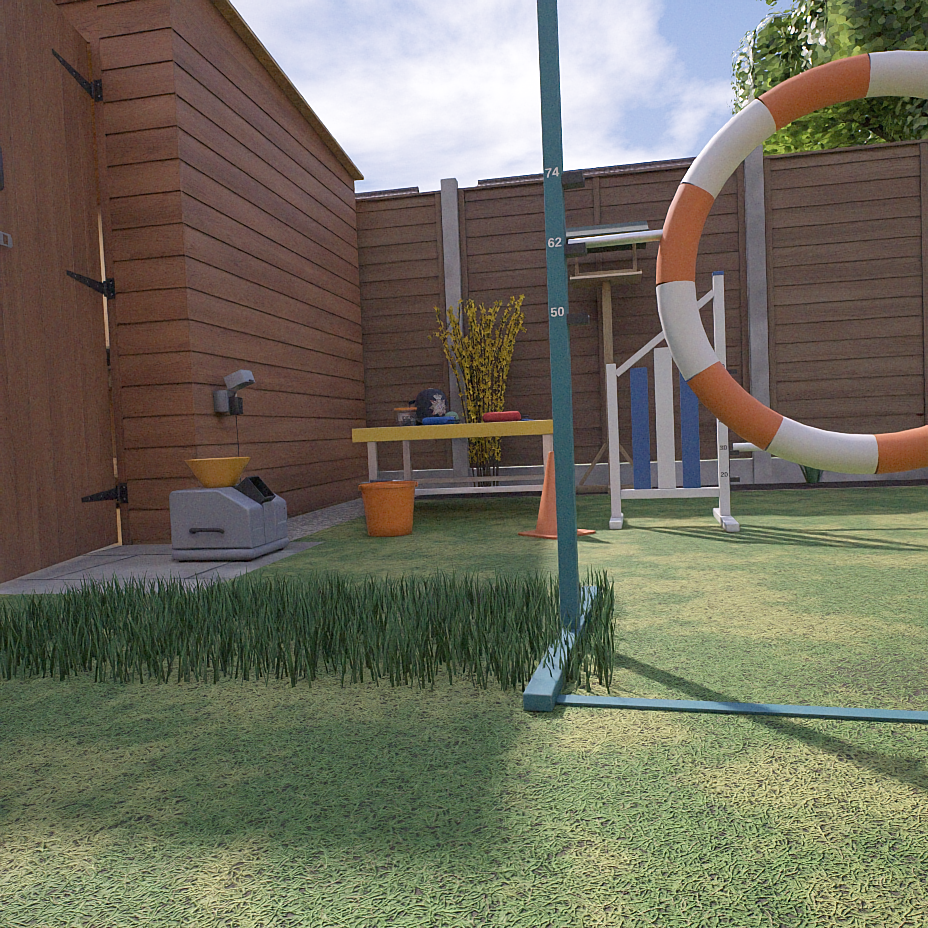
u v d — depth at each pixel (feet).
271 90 12.259
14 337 7.579
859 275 14.641
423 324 16.287
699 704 3.393
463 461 16.134
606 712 3.393
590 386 15.696
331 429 14.335
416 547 8.610
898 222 14.477
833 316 14.764
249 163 11.413
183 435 9.700
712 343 15.206
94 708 3.737
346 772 2.900
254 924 2.010
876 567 6.350
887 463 4.001
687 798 2.584
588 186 15.502
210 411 10.064
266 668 4.272
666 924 1.938
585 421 15.752
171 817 2.608
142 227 9.683
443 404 12.625
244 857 2.337
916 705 3.316
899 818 2.397
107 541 9.550
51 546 8.129
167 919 2.048
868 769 2.737
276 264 12.217
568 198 15.595
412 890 2.130
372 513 9.607
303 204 13.388
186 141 9.716
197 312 9.833
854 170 14.571
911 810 2.442
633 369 9.662
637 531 9.123
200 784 2.852
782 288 14.922
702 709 3.342
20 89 7.919
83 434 9.015
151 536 9.856
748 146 4.121
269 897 2.127
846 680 3.668
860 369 14.724
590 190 15.511
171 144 9.532
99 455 9.431
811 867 2.156
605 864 2.215
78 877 2.267
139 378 9.775
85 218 9.342
